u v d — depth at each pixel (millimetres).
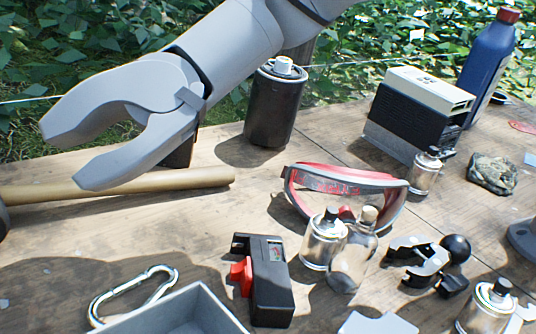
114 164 372
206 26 404
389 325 454
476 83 907
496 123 1037
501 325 466
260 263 480
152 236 522
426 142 748
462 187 760
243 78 426
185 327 427
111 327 360
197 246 523
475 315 471
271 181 663
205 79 410
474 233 655
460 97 726
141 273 461
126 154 371
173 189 580
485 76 895
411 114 759
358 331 440
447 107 711
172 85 380
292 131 807
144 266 483
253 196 624
